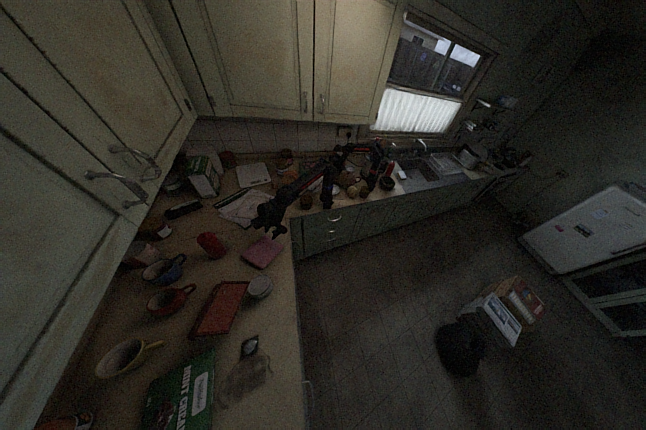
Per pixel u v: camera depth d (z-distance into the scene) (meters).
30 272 0.228
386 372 1.278
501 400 1.358
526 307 1.430
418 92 1.539
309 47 0.718
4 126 0.219
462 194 2.366
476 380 1.399
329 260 1.717
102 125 0.343
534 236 2.484
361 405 1.135
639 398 1.667
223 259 0.789
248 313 0.689
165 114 0.522
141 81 0.445
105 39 0.363
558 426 1.350
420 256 2.056
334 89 0.885
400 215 1.870
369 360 1.296
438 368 1.382
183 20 0.536
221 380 0.561
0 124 0.216
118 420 0.469
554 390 1.508
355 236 1.727
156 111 0.486
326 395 1.121
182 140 0.589
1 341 0.201
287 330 0.688
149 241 0.756
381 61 0.892
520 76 1.990
